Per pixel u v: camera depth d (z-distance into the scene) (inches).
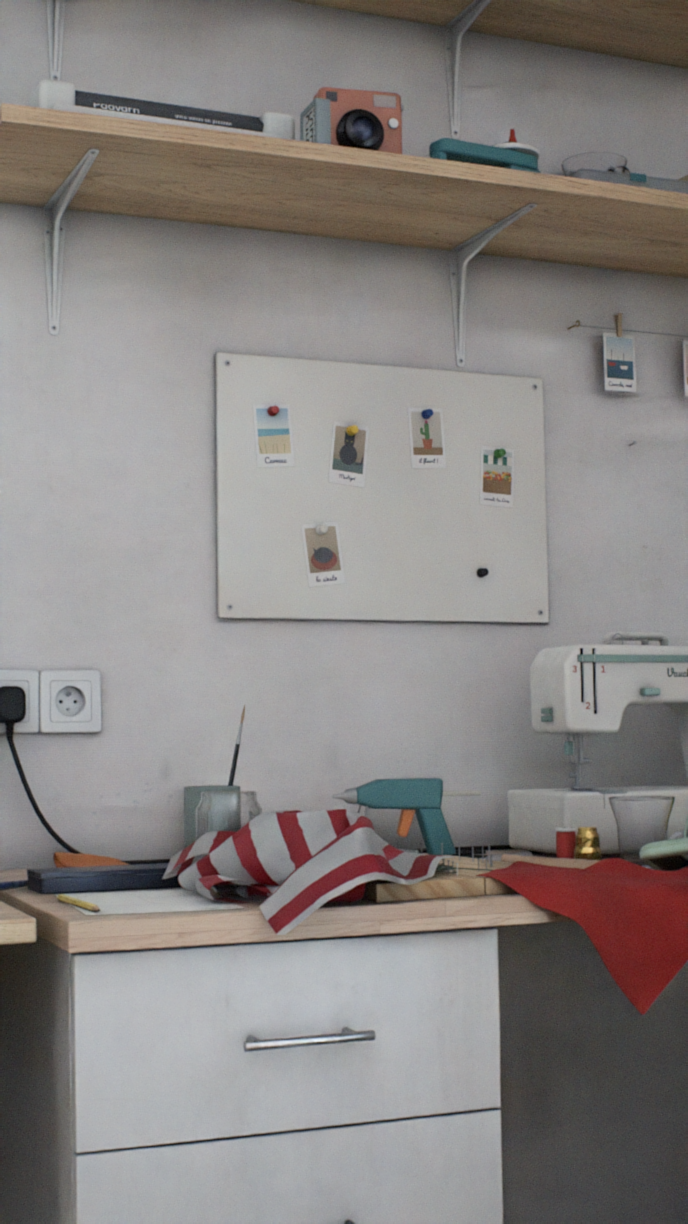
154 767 82.60
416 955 61.55
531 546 91.33
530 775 90.66
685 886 64.98
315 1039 58.26
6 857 79.44
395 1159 60.61
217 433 84.88
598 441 93.98
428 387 89.65
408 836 87.60
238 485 85.03
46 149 74.43
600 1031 91.13
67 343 82.55
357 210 83.93
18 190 79.94
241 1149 58.40
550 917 62.59
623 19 91.41
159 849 82.37
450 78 92.06
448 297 91.00
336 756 86.38
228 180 79.09
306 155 76.26
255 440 85.56
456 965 62.15
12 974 67.30
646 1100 91.92
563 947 90.64
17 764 78.84
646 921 63.38
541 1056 89.62
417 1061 61.24
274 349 86.80
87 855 78.86
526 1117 88.99
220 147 74.67
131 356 83.78
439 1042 61.64
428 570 88.80
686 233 88.37
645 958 62.89
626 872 68.35
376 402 88.39
